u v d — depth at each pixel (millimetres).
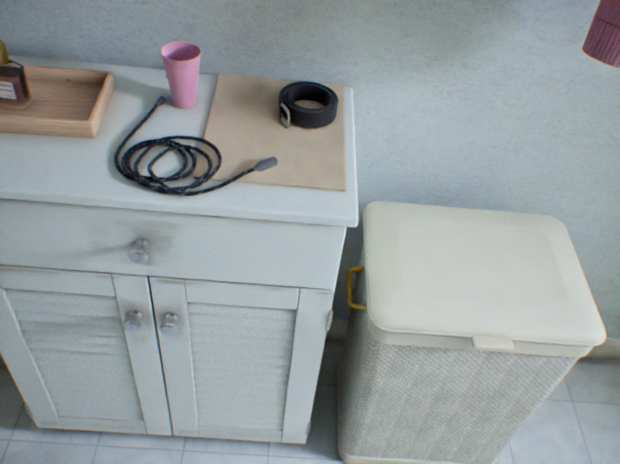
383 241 1140
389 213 1194
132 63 1105
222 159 923
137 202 852
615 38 818
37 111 963
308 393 1247
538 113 1167
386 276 1079
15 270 981
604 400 1651
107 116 978
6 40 1077
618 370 1725
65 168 882
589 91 1130
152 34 1063
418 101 1152
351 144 989
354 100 1153
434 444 1367
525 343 1052
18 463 1382
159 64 1106
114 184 868
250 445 1465
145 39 1070
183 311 1053
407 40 1063
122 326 1093
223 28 1053
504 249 1151
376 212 1196
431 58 1087
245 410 1315
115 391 1261
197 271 975
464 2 1012
